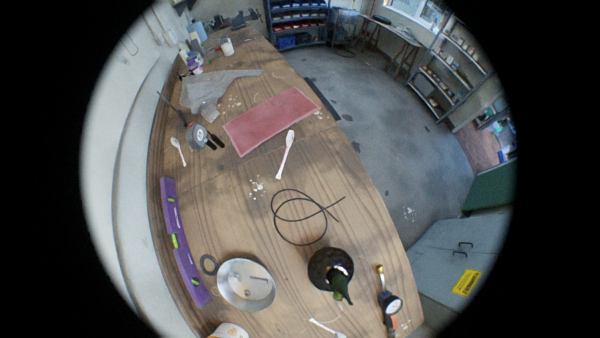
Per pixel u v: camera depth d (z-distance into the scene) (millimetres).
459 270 345
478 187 986
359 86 1702
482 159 1322
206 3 837
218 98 456
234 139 386
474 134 1520
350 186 340
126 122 221
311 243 293
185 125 406
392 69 1949
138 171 255
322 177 349
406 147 1377
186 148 385
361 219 312
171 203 323
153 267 179
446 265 468
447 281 356
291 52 2036
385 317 191
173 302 164
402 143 1394
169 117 443
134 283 101
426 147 1381
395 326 155
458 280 294
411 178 1251
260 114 415
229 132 395
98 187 97
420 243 915
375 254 280
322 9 1545
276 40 1899
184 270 220
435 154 1348
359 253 284
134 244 160
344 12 1380
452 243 586
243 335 181
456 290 252
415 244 991
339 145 379
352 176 349
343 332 201
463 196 1132
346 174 351
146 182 274
